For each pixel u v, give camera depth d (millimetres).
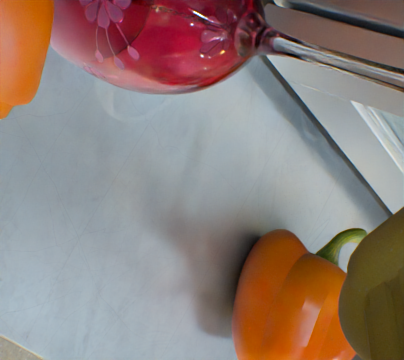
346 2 484
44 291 493
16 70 348
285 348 560
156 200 531
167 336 574
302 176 622
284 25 498
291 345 559
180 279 567
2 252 465
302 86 535
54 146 468
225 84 542
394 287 116
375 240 120
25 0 338
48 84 454
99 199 500
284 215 621
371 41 466
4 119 442
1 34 337
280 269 576
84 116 476
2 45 339
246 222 595
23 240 472
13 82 350
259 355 574
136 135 505
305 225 641
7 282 473
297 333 559
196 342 596
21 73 350
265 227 610
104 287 523
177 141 529
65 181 480
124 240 523
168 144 524
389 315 114
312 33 486
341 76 487
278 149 595
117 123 493
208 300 592
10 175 454
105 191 502
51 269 491
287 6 513
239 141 566
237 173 574
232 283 604
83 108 474
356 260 122
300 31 491
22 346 494
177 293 569
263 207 602
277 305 569
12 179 456
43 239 481
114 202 509
